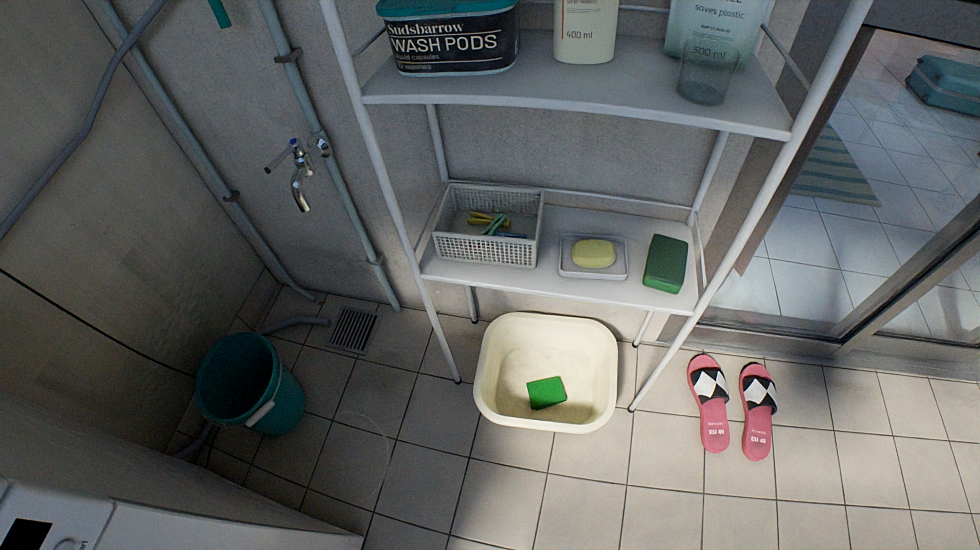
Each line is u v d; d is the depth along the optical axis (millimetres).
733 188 640
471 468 950
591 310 1048
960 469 744
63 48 555
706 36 379
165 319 903
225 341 965
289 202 973
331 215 977
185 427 972
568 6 371
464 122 674
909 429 834
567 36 399
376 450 993
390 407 1065
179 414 959
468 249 673
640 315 1015
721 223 710
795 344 975
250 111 744
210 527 391
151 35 618
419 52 406
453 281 686
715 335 1033
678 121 358
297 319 1236
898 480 766
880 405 888
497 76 418
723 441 888
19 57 487
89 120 619
